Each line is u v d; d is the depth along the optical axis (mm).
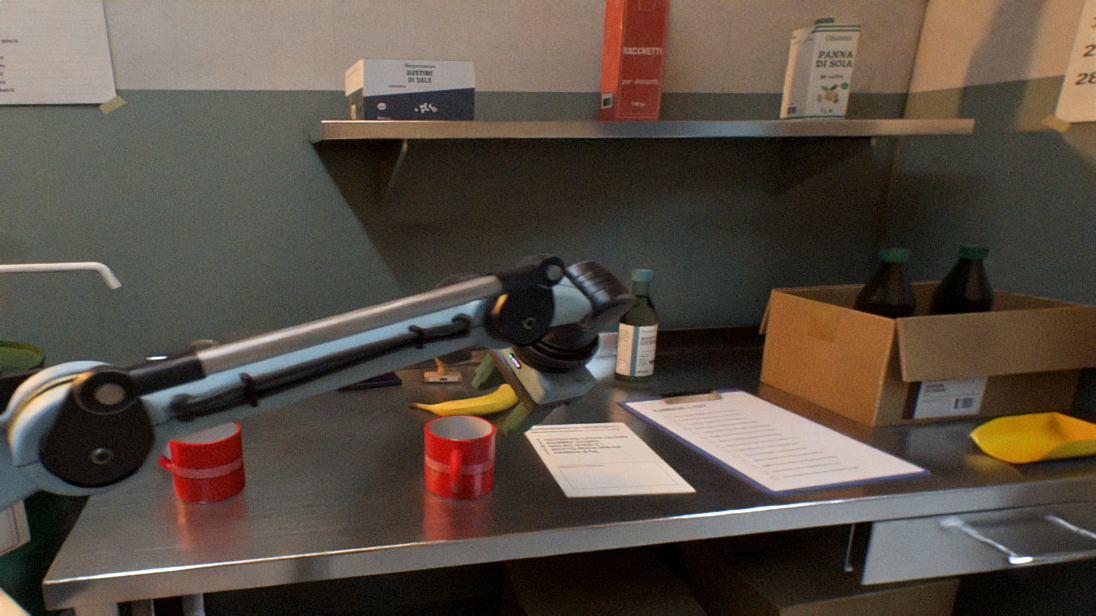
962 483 793
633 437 927
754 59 1237
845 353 988
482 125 929
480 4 1131
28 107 1060
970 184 1204
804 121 1008
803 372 1067
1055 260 1084
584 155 1233
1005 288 1158
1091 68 1021
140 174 1114
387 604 1431
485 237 1244
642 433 944
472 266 1255
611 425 970
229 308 1200
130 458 308
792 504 747
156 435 327
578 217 1264
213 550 668
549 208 1249
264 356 316
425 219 1216
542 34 1161
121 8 1044
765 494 769
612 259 1299
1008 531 814
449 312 415
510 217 1241
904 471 815
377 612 1375
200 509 748
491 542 690
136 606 1252
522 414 599
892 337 918
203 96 1098
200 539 688
